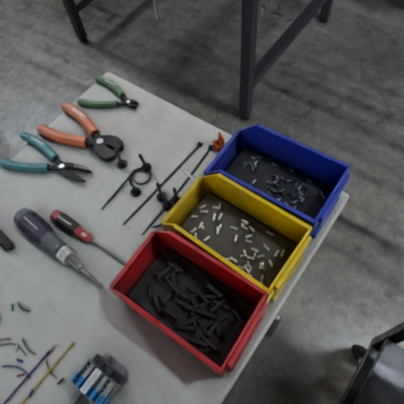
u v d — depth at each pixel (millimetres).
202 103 1912
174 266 542
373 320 1321
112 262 579
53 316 547
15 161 684
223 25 2195
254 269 532
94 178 662
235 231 564
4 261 599
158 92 1982
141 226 605
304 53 2013
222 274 503
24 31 2368
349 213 1531
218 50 2094
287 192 588
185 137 688
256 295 481
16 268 591
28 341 533
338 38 2046
